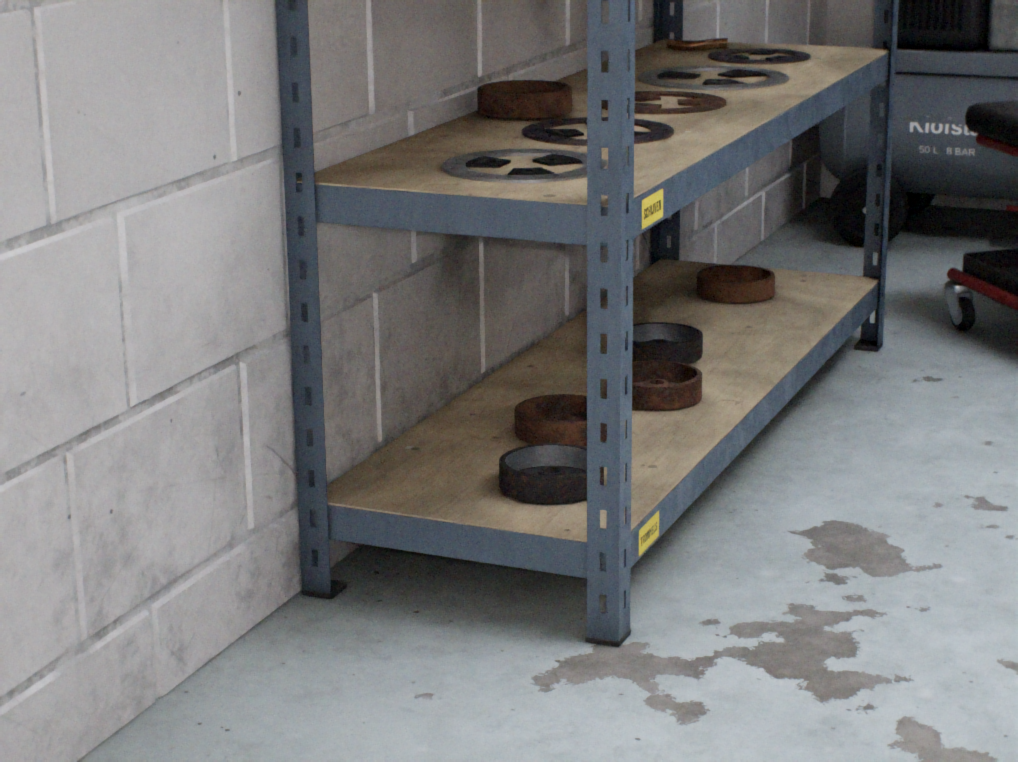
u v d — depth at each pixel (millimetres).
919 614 2291
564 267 3081
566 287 3092
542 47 2888
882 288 3311
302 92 2178
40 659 1893
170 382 2053
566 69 2984
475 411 2647
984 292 3333
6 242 1785
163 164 1998
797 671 2150
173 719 2058
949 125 3923
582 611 2310
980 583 2376
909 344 3361
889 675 2138
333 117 2319
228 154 2111
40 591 1881
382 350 2507
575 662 2179
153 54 1961
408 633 2257
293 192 2218
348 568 2443
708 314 3104
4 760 1856
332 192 2203
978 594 2344
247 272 2175
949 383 3147
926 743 1989
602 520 2257
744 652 2198
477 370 2793
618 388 2126
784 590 2363
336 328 2384
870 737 2002
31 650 1878
